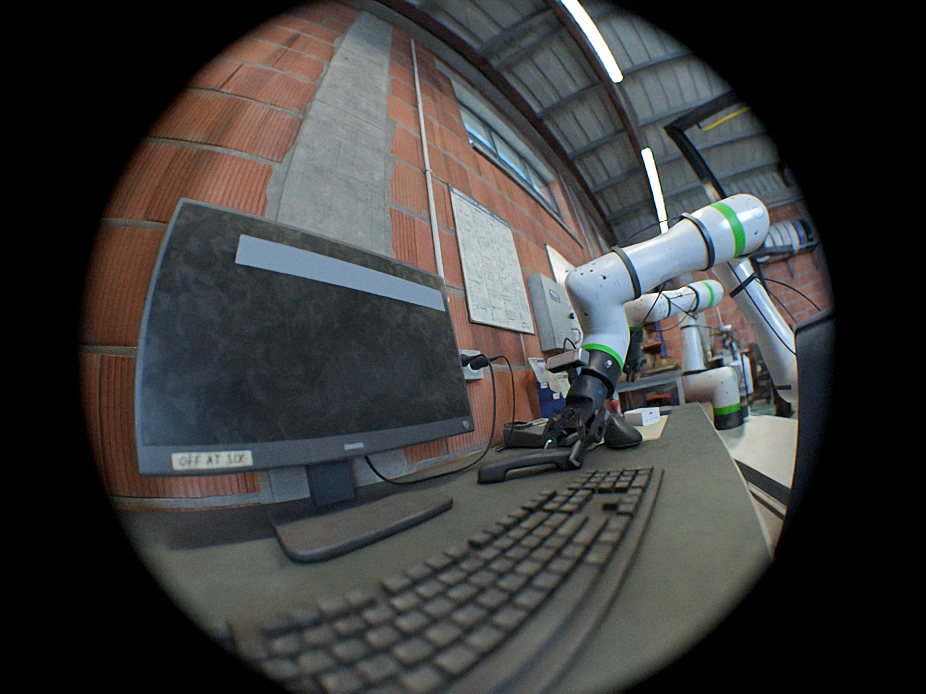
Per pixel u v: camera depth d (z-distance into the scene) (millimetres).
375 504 339
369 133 756
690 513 168
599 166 4387
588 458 472
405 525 278
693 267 416
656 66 2036
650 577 114
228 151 421
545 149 2738
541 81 2855
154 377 165
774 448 417
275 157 520
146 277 289
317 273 355
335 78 681
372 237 684
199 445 186
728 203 346
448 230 977
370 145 748
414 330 474
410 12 1543
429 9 1639
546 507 245
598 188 4825
